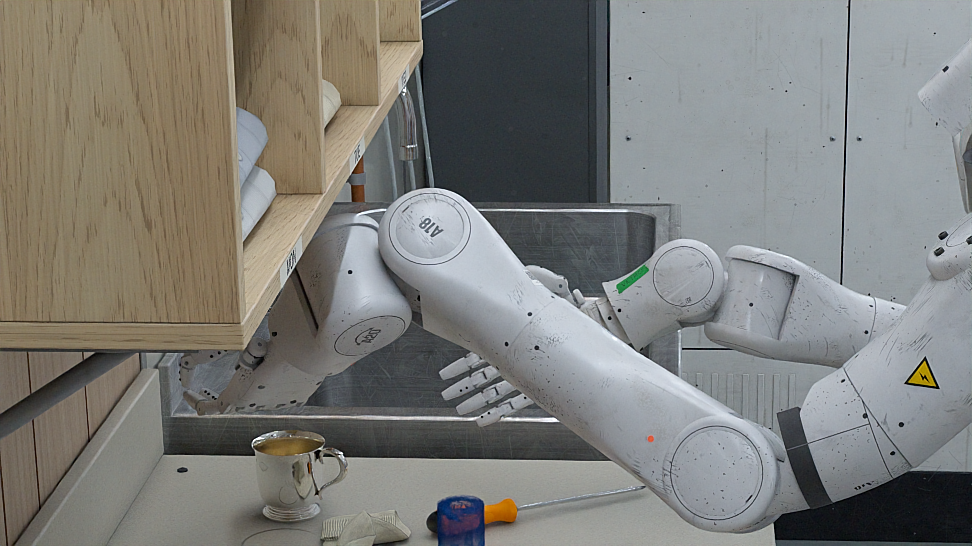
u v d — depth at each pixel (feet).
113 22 3.872
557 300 5.668
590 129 16.624
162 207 3.960
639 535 7.173
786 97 13.574
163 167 3.939
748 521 5.355
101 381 7.392
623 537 7.160
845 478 5.335
